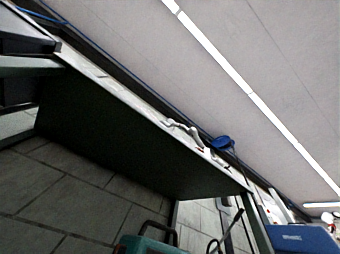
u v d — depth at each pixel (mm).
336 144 2022
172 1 1232
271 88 1658
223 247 961
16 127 614
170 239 690
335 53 1315
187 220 908
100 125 509
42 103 488
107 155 665
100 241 545
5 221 427
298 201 3387
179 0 1279
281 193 3152
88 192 632
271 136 2163
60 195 558
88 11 1489
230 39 1406
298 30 1256
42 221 478
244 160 2710
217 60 1504
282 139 2160
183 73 1750
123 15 1449
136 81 1957
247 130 2177
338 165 2300
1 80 417
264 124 2034
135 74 1896
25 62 283
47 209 506
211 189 693
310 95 1624
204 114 2130
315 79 1499
